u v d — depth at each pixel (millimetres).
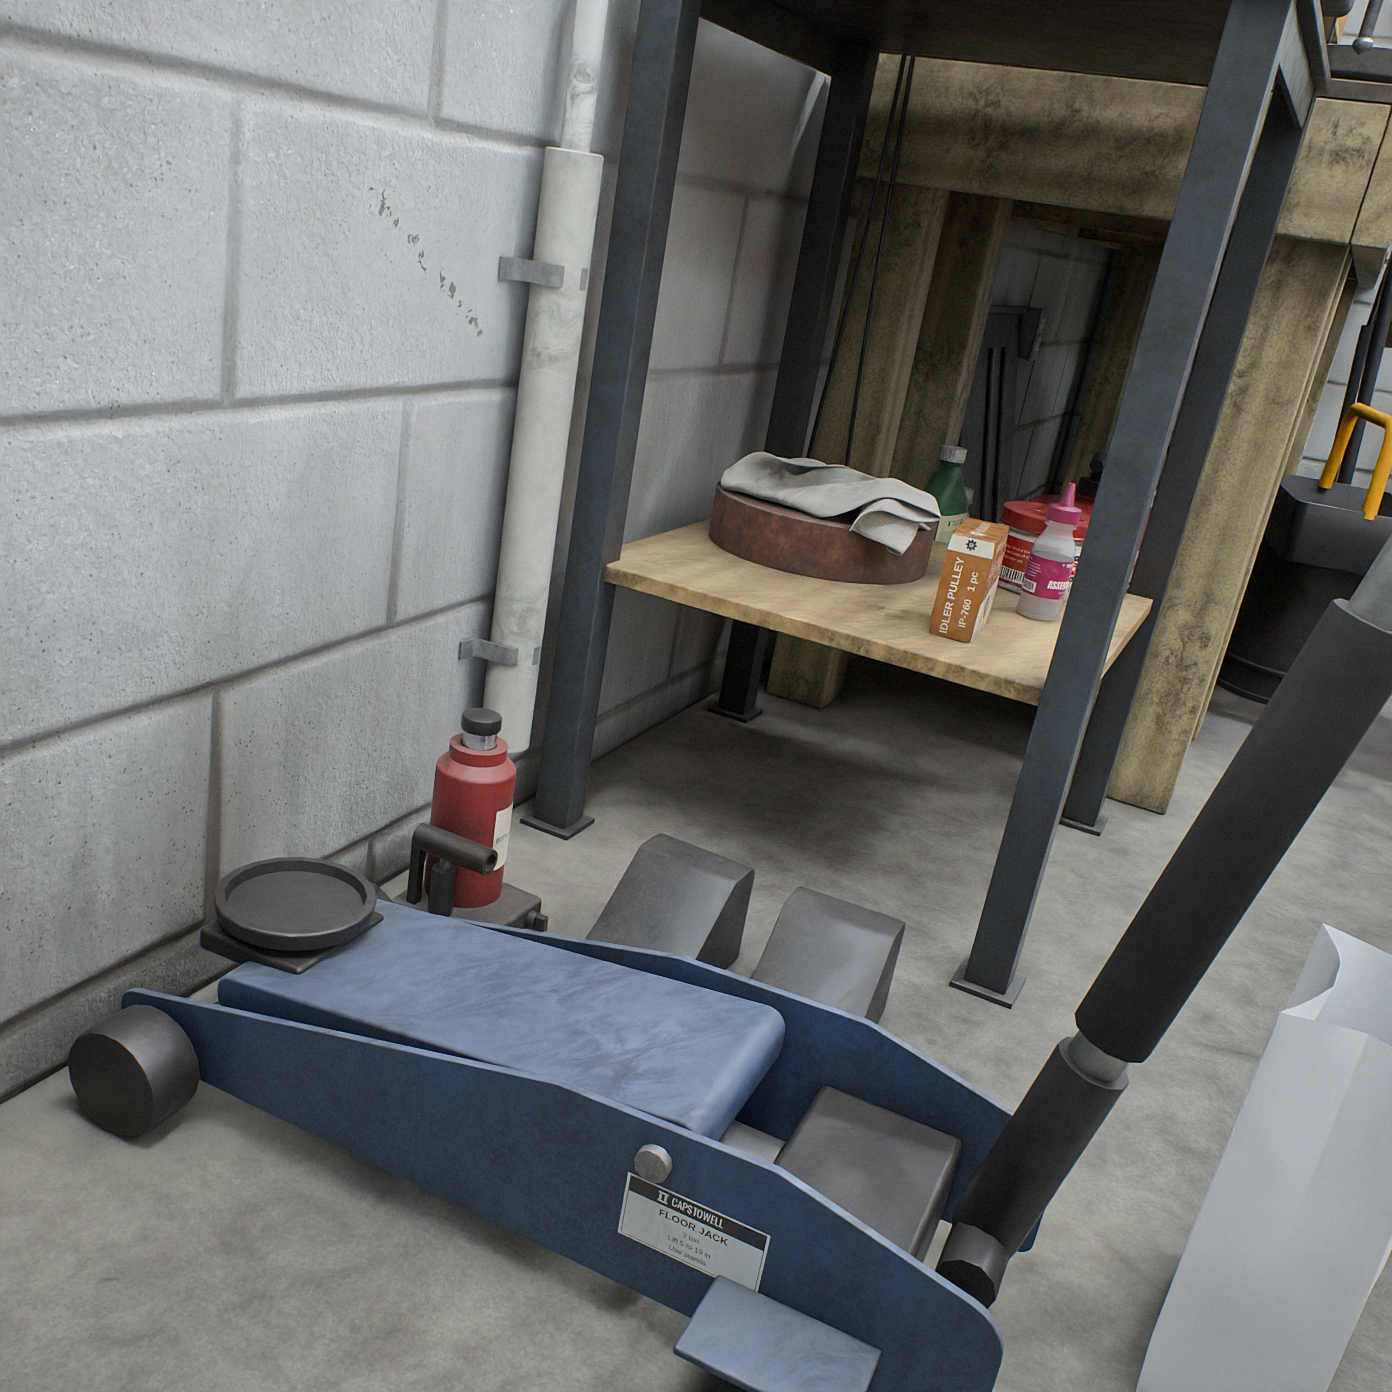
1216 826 656
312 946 920
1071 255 3206
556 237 1134
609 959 964
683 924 1155
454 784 1163
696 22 1171
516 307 1179
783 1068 925
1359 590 613
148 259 813
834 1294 740
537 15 1083
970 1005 1224
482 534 1239
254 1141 918
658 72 1162
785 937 1130
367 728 1167
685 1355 714
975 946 1238
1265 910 1510
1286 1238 753
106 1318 765
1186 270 1014
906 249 1697
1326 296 1500
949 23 1314
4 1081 907
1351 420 2344
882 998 1149
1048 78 1536
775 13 1370
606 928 1167
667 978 931
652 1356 797
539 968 936
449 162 1039
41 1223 823
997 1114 863
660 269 1245
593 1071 818
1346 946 834
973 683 1185
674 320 1457
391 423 1071
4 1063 903
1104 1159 1040
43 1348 740
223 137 836
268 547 985
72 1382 723
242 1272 810
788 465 1535
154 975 1012
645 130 1181
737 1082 826
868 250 1719
